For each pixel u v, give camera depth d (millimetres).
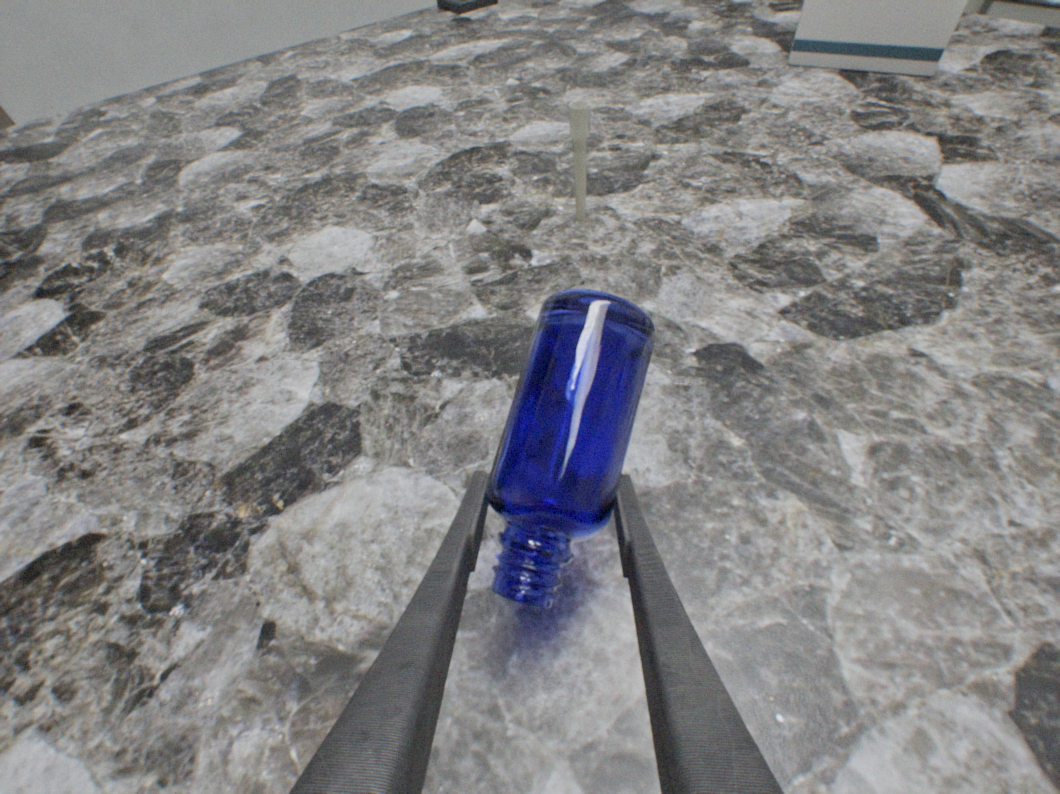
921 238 281
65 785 152
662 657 83
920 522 180
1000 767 136
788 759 141
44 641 180
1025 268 259
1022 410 206
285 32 1007
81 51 860
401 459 217
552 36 558
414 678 79
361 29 640
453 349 257
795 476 196
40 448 238
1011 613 159
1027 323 235
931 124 361
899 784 136
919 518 181
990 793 133
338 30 1056
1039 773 135
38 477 227
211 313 293
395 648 85
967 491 186
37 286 327
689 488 196
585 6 619
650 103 424
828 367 229
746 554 178
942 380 219
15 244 365
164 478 221
